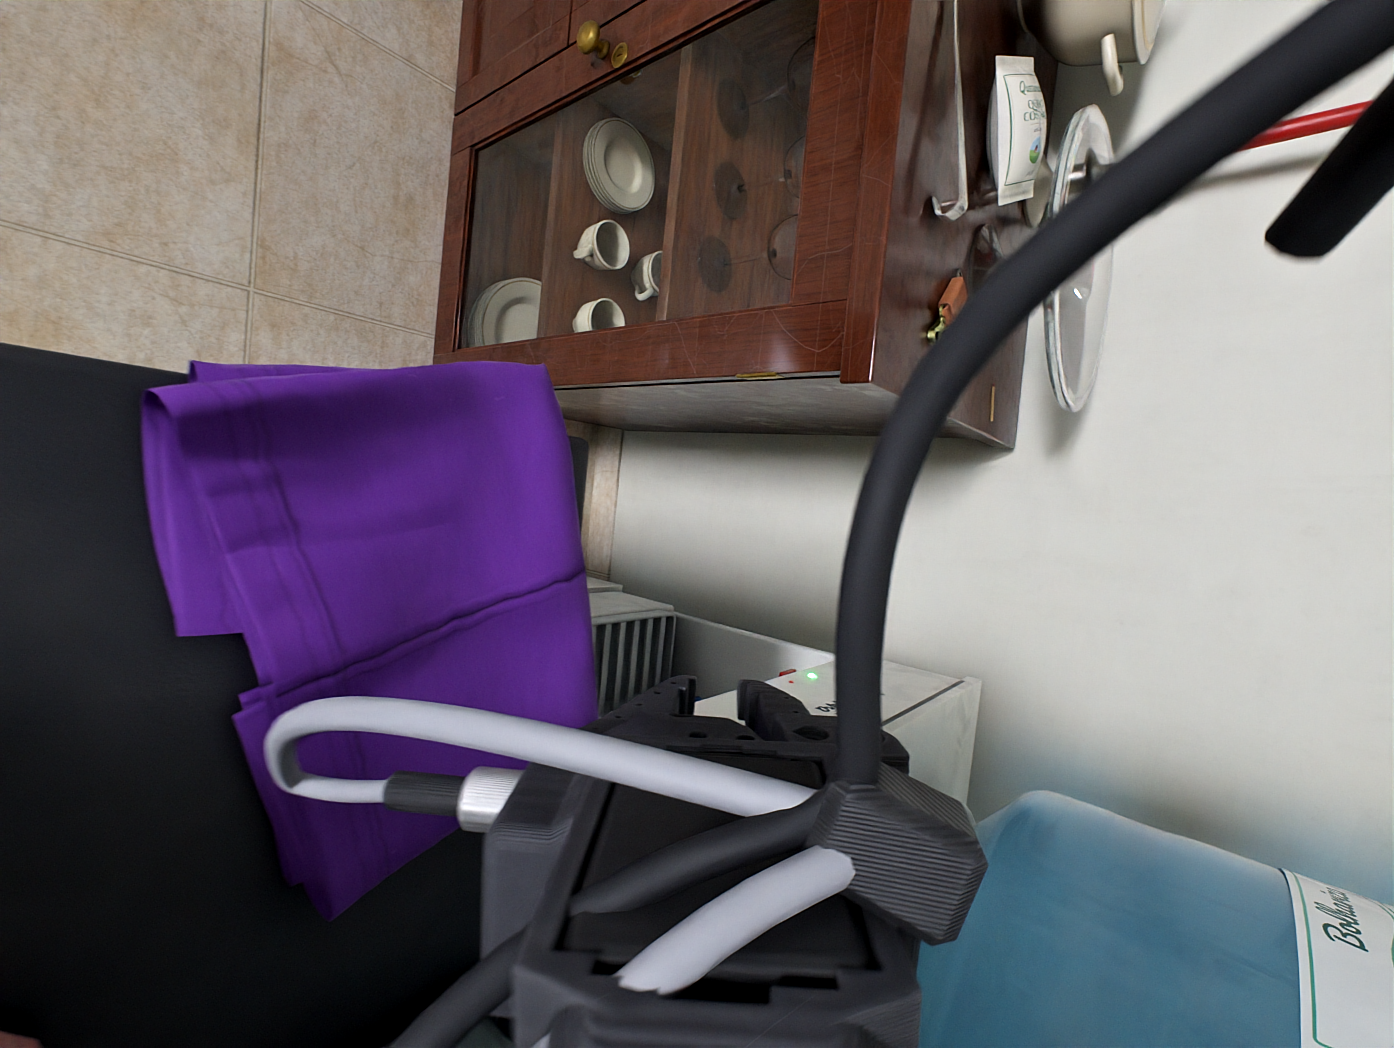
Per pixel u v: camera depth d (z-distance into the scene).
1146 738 0.749
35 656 0.172
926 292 0.562
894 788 0.054
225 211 0.857
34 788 0.175
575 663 0.301
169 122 0.806
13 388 0.164
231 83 0.850
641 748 0.058
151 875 0.196
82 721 0.181
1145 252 0.766
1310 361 0.669
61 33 0.731
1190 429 0.732
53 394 0.170
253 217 0.881
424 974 0.272
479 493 0.260
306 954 0.234
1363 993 0.244
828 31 0.545
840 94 0.536
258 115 0.875
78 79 0.744
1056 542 0.818
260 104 0.875
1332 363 0.659
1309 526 0.665
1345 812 0.642
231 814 0.211
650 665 0.713
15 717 0.171
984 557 0.876
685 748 0.079
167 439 0.184
